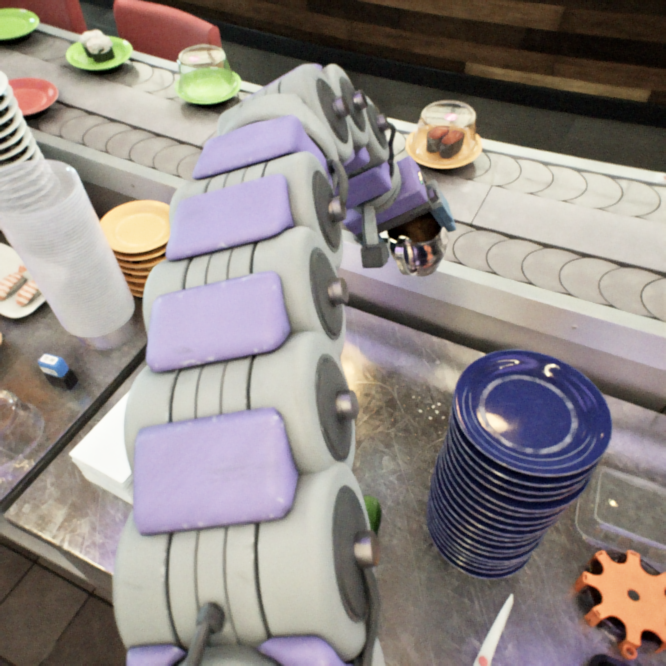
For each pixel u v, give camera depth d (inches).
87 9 161.61
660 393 39.83
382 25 129.91
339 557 10.17
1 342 45.76
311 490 10.31
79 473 38.63
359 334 45.05
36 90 54.75
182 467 10.62
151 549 10.68
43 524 36.67
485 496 25.00
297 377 10.62
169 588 10.38
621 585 31.98
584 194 44.57
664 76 114.11
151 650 10.51
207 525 10.36
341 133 17.95
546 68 121.32
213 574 10.13
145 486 10.77
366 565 10.83
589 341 38.60
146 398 11.58
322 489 10.37
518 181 45.94
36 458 39.46
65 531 36.32
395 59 133.82
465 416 23.92
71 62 56.91
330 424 11.13
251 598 9.89
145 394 11.64
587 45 115.64
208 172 14.85
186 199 14.00
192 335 11.61
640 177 45.18
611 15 111.18
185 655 10.70
